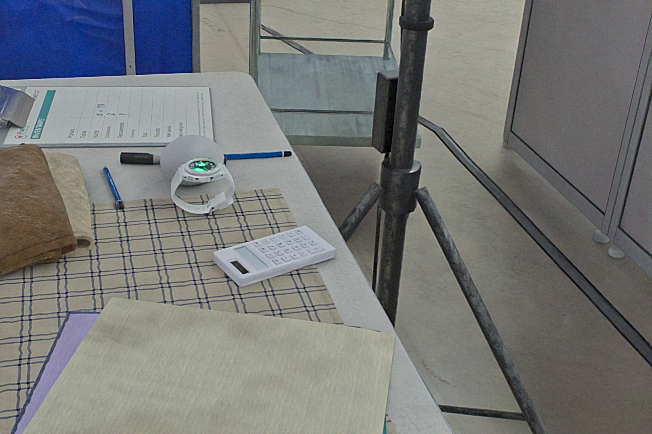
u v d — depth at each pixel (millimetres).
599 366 2038
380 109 1297
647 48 2260
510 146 3032
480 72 3820
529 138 2909
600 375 2009
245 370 788
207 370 785
